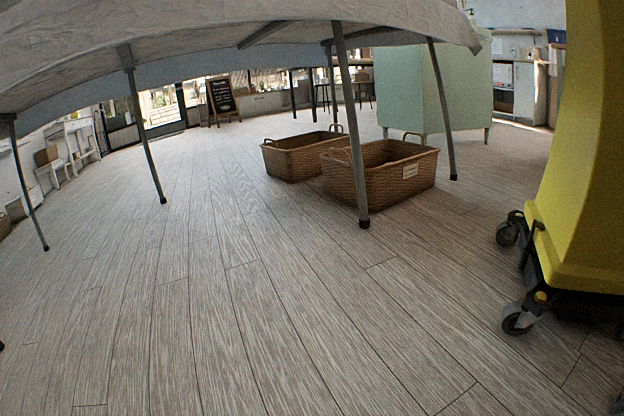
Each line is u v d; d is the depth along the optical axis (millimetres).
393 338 450
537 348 344
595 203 270
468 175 1141
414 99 1338
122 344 442
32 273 673
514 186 989
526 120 2678
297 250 744
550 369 294
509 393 290
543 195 474
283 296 583
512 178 1073
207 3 332
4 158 1290
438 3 633
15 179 1500
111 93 892
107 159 3453
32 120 661
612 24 144
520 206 826
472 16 1276
